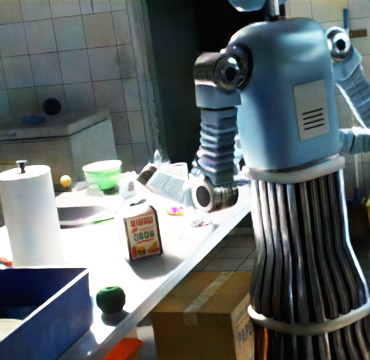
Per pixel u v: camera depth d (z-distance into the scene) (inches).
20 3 225.08
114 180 135.43
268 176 93.33
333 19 200.55
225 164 92.14
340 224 96.07
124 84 221.07
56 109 217.85
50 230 96.31
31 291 85.25
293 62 90.56
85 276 81.32
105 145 216.59
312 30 92.29
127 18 216.64
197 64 90.24
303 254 94.50
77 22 221.22
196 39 253.91
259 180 94.60
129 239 99.70
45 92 228.83
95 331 81.94
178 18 240.76
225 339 122.52
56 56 225.35
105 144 216.62
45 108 217.78
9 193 94.77
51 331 75.69
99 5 218.22
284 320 95.75
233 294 127.89
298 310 93.61
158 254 101.08
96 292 91.03
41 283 84.76
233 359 122.80
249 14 340.42
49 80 227.63
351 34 198.35
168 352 126.34
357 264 97.29
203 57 90.19
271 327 96.47
